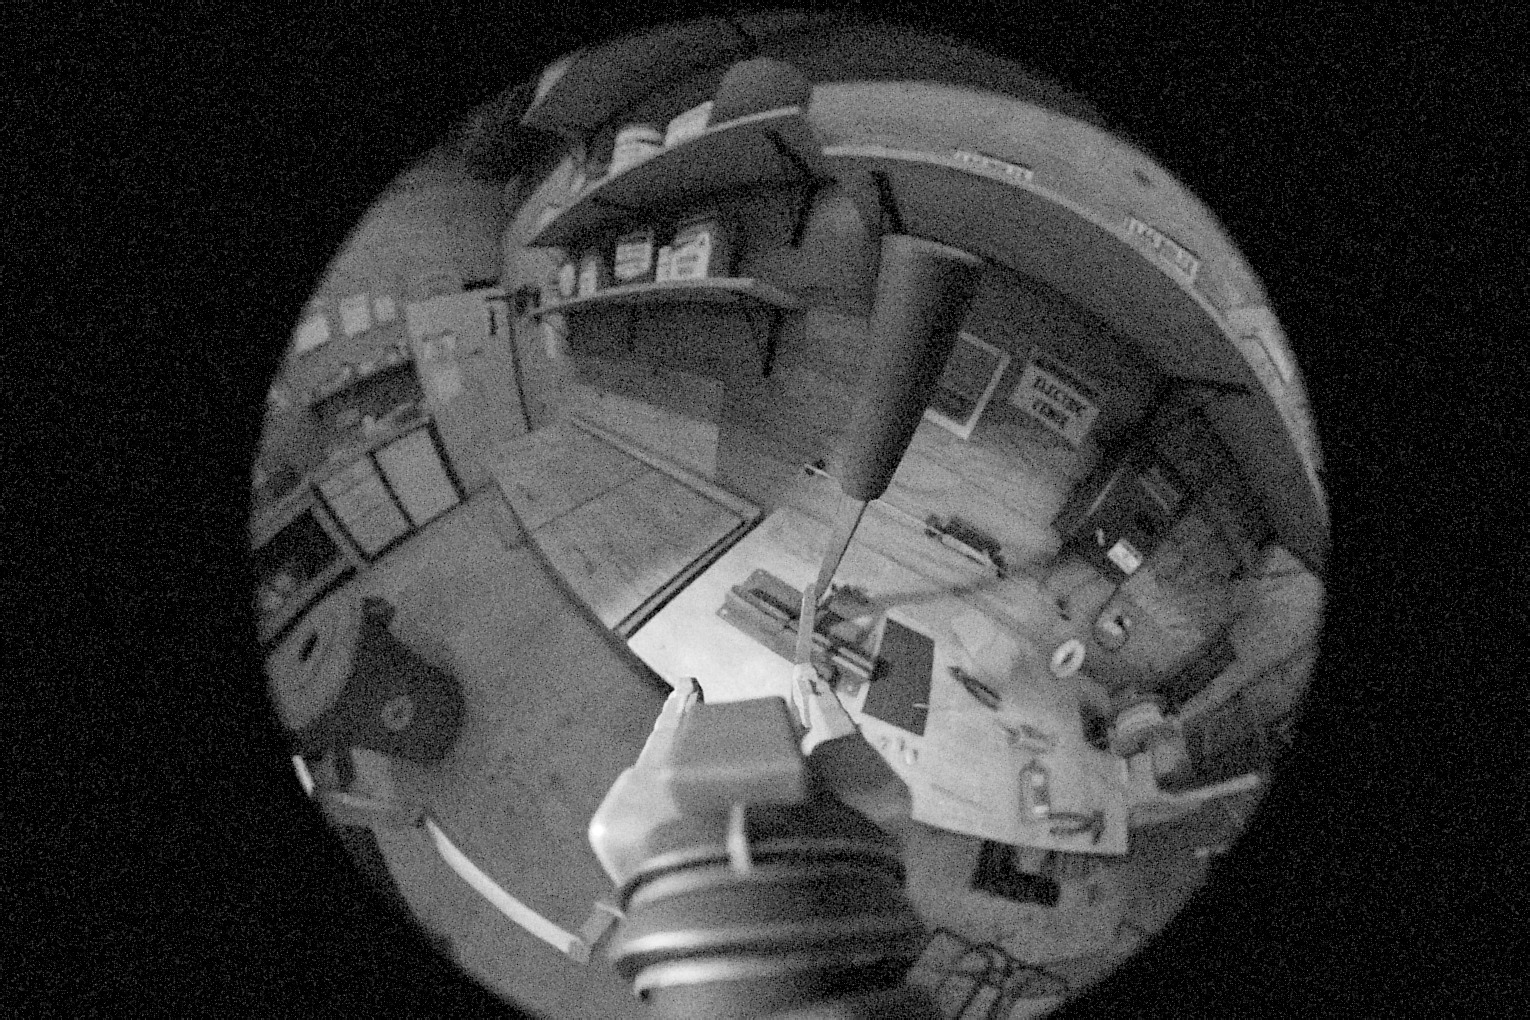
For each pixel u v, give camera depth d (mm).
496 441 1573
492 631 940
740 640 484
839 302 460
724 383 718
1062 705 470
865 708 428
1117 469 281
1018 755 368
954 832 617
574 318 826
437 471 1089
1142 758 258
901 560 763
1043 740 361
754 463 834
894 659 518
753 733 53
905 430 93
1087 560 386
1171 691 220
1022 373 361
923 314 51
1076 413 333
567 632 1127
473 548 1214
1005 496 517
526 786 547
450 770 389
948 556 677
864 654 509
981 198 127
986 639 591
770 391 671
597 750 794
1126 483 273
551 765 663
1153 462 219
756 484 878
